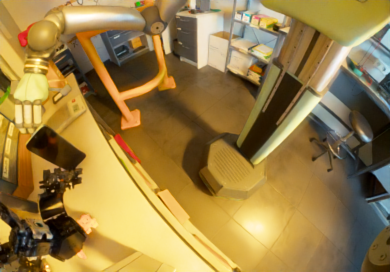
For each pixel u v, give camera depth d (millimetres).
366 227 686
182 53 1880
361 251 576
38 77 160
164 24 321
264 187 1082
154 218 241
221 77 1803
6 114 345
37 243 90
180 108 1536
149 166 1220
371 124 791
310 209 938
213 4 1396
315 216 899
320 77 291
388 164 493
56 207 169
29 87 144
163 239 222
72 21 178
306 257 736
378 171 605
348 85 856
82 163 300
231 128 1382
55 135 209
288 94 429
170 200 863
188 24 1387
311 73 306
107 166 295
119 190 268
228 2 1246
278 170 1144
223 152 978
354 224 754
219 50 1632
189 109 1523
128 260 158
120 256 202
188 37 1559
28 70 137
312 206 948
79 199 256
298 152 1217
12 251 59
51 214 155
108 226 231
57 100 436
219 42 1532
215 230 946
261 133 684
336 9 83
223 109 1508
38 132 173
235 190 858
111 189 269
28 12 616
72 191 264
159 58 1372
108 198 259
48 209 152
